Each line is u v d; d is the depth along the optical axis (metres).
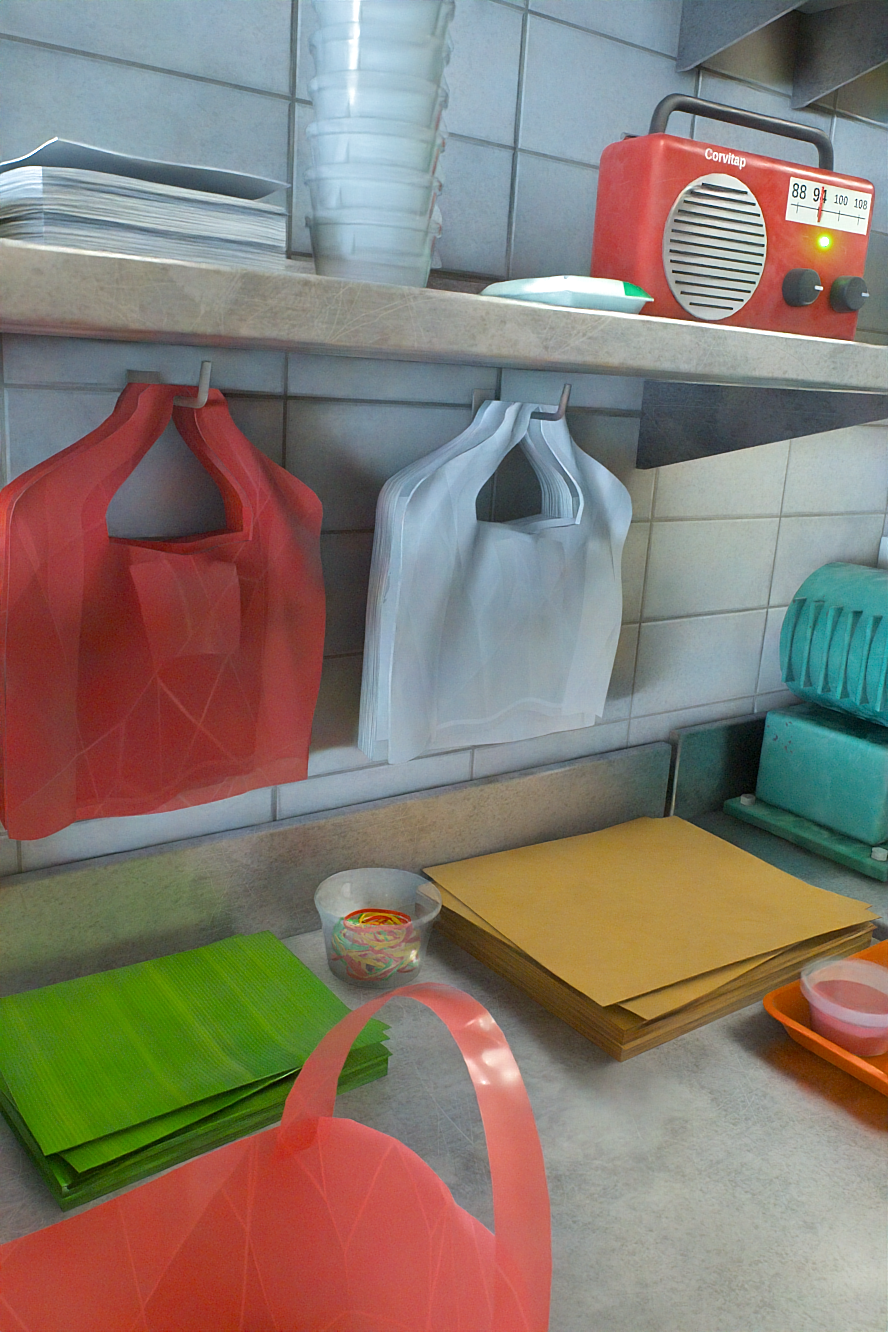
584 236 0.929
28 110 0.655
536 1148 0.397
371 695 0.856
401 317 0.495
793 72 1.030
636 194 0.720
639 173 0.716
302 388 0.808
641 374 0.779
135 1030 0.720
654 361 0.595
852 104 1.090
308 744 0.819
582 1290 0.566
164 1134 0.620
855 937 0.917
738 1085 0.744
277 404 0.799
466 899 0.913
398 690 0.833
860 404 0.835
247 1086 0.664
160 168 0.491
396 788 0.952
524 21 0.844
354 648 0.891
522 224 0.888
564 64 0.875
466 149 0.841
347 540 0.862
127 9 0.674
